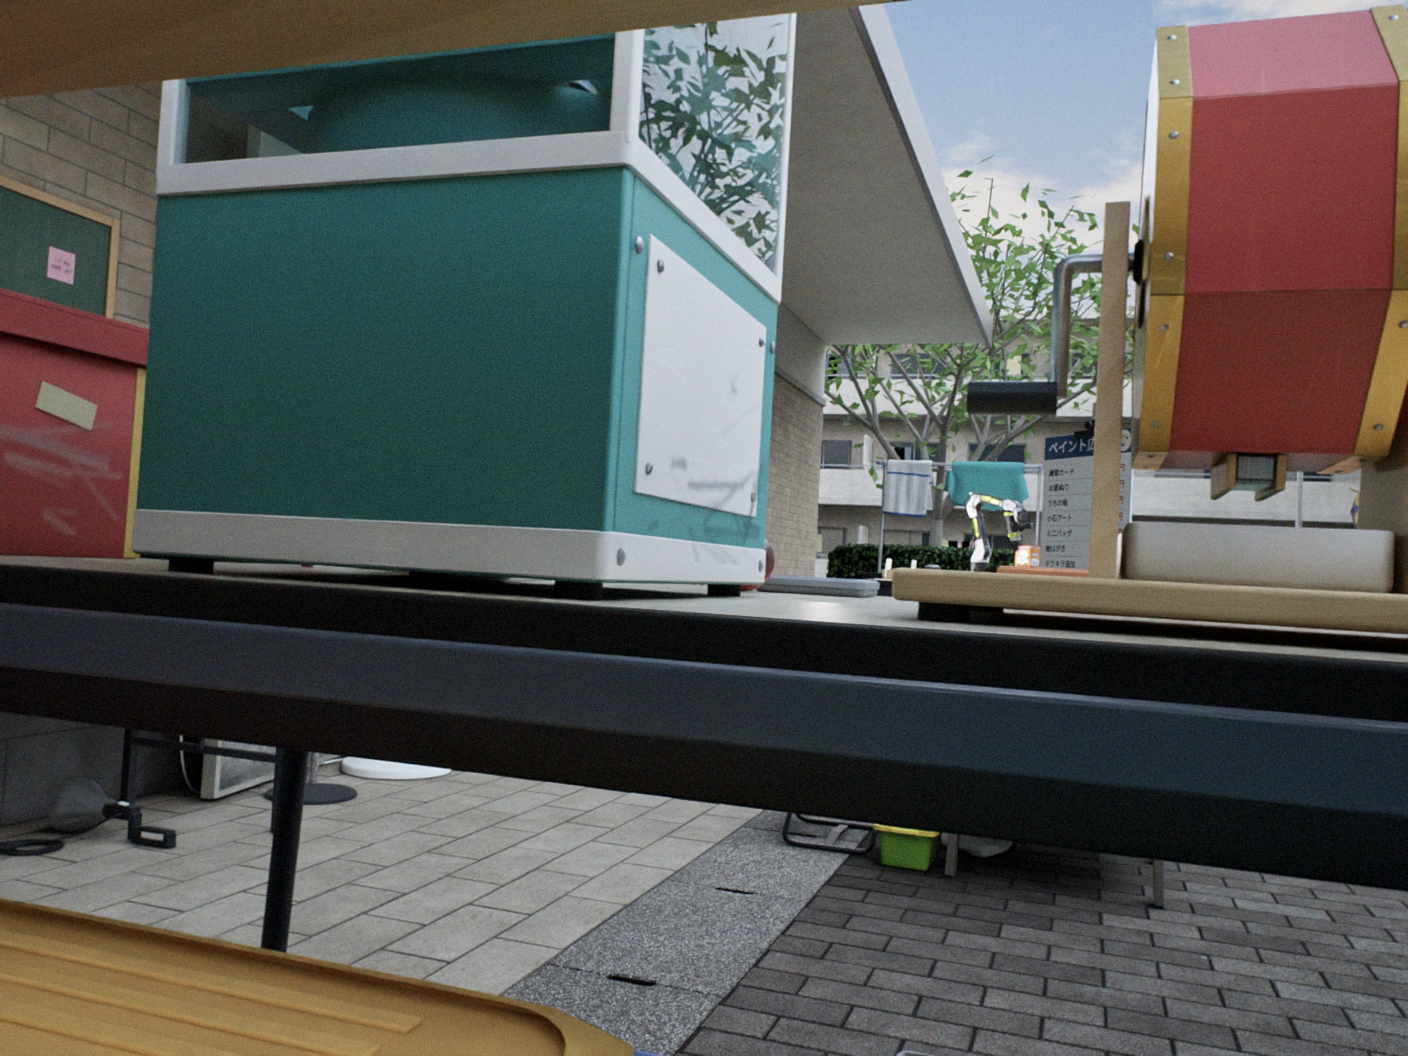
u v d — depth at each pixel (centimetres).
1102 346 54.6
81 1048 32.0
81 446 76.3
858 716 35.7
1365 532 49.5
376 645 41.5
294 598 49.3
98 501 77.8
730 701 37.0
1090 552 52.4
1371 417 49.0
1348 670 36.2
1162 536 52.1
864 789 43.9
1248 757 32.0
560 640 45.1
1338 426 49.8
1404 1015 200.1
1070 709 33.6
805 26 454.5
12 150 267.3
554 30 41.3
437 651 40.6
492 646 40.9
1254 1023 191.6
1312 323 46.9
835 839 301.4
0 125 264.1
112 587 52.6
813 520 1063.4
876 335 1031.0
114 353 78.0
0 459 70.7
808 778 44.7
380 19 41.2
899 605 72.1
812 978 201.1
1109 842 41.0
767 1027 178.5
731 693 37.0
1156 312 48.4
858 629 41.4
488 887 245.0
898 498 826.3
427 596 47.3
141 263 304.7
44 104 274.9
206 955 39.7
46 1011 33.9
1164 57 51.2
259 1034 33.3
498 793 342.1
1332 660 36.5
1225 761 32.2
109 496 78.7
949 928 234.5
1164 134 48.1
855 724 35.7
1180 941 234.4
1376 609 42.2
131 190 300.6
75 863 245.6
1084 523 376.2
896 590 47.9
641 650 44.0
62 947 39.2
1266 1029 189.2
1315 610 42.8
